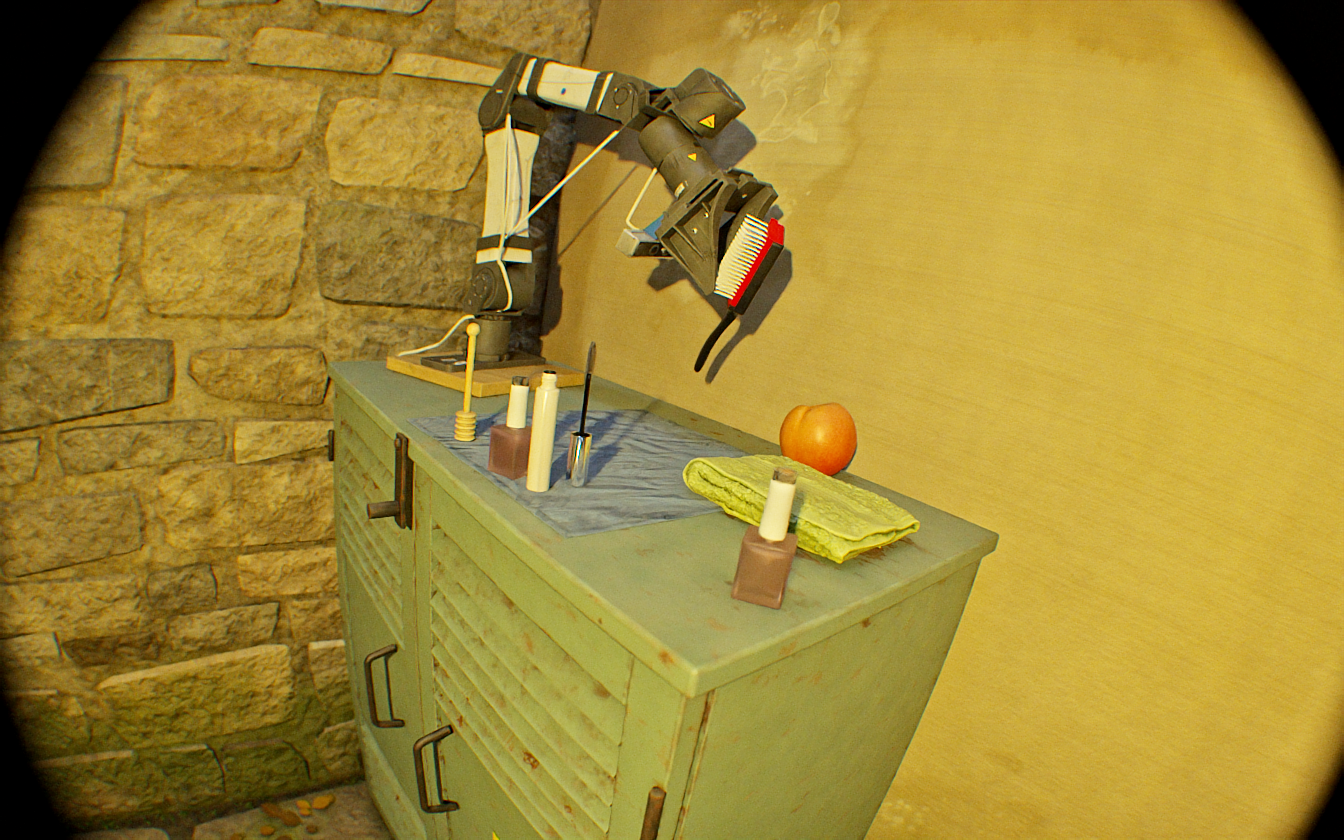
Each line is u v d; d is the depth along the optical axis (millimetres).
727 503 515
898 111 625
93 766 715
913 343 656
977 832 615
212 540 855
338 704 1109
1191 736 436
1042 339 549
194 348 763
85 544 680
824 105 696
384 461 679
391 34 787
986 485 608
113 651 744
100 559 712
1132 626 493
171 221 662
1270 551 385
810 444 636
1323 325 326
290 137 749
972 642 627
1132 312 475
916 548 512
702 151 638
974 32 534
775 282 786
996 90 534
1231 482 415
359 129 821
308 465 951
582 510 475
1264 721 376
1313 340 337
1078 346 521
